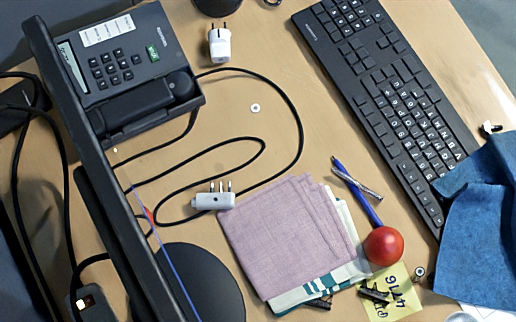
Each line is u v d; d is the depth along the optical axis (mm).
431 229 1215
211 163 1280
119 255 871
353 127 1290
